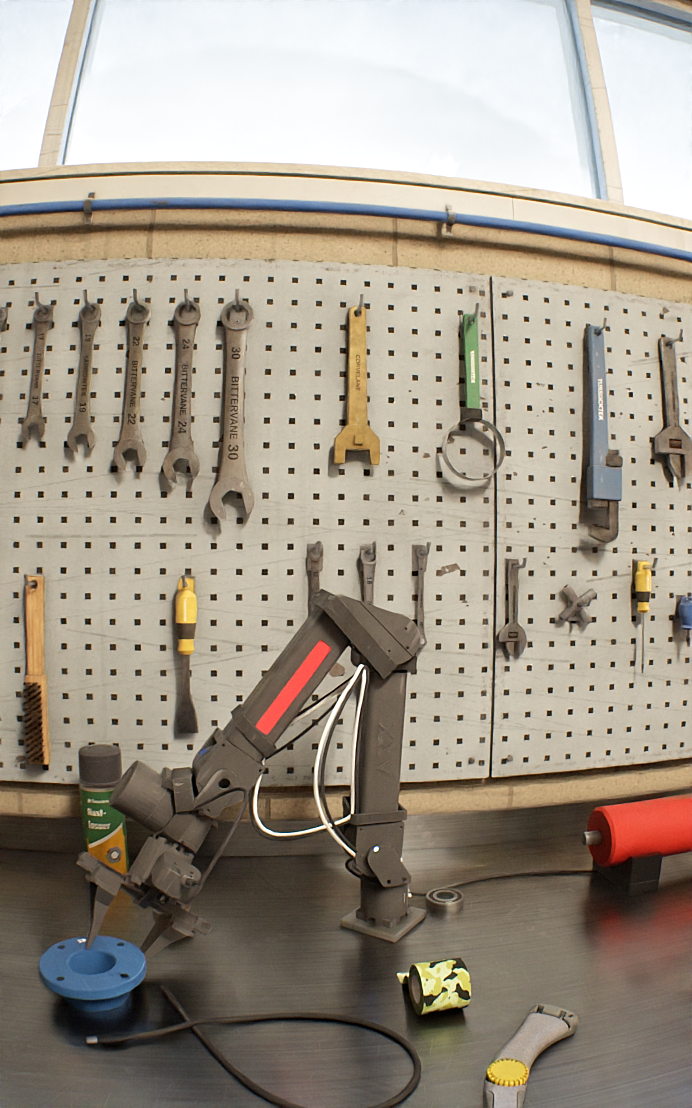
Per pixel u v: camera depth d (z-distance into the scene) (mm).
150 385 1024
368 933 805
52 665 1003
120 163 1012
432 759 1079
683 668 1140
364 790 807
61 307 1005
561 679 1108
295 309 1053
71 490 1008
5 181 992
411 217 1057
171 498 1028
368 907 819
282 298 1051
